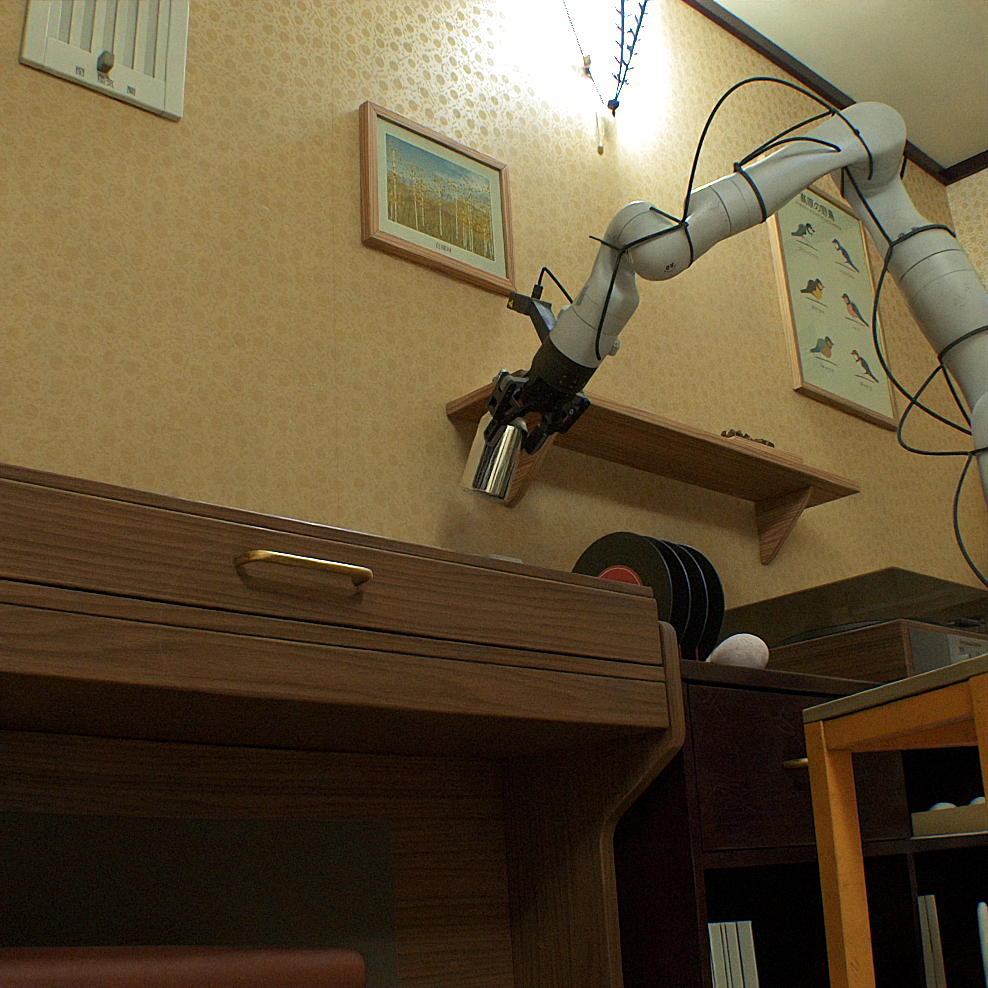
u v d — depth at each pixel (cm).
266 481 162.9
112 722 110.7
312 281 177.6
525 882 146.8
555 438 200.6
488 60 220.4
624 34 239.0
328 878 131.3
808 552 249.6
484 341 199.4
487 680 118.9
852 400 276.8
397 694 111.0
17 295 144.5
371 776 139.3
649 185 245.4
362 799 137.5
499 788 151.9
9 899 107.2
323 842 132.2
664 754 135.8
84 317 150.2
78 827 113.8
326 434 172.0
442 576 118.6
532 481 198.3
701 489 229.5
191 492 154.5
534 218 216.9
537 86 228.5
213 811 124.5
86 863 113.3
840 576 255.9
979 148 347.4
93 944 111.4
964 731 137.7
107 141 159.2
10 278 144.4
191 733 119.2
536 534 195.7
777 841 148.0
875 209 155.4
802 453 258.2
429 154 200.0
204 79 173.4
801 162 151.3
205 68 174.1
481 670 118.8
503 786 152.2
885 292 308.2
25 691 94.3
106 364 150.7
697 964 133.3
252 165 175.5
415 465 181.9
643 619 137.3
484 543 187.4
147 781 120.4
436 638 117.0
